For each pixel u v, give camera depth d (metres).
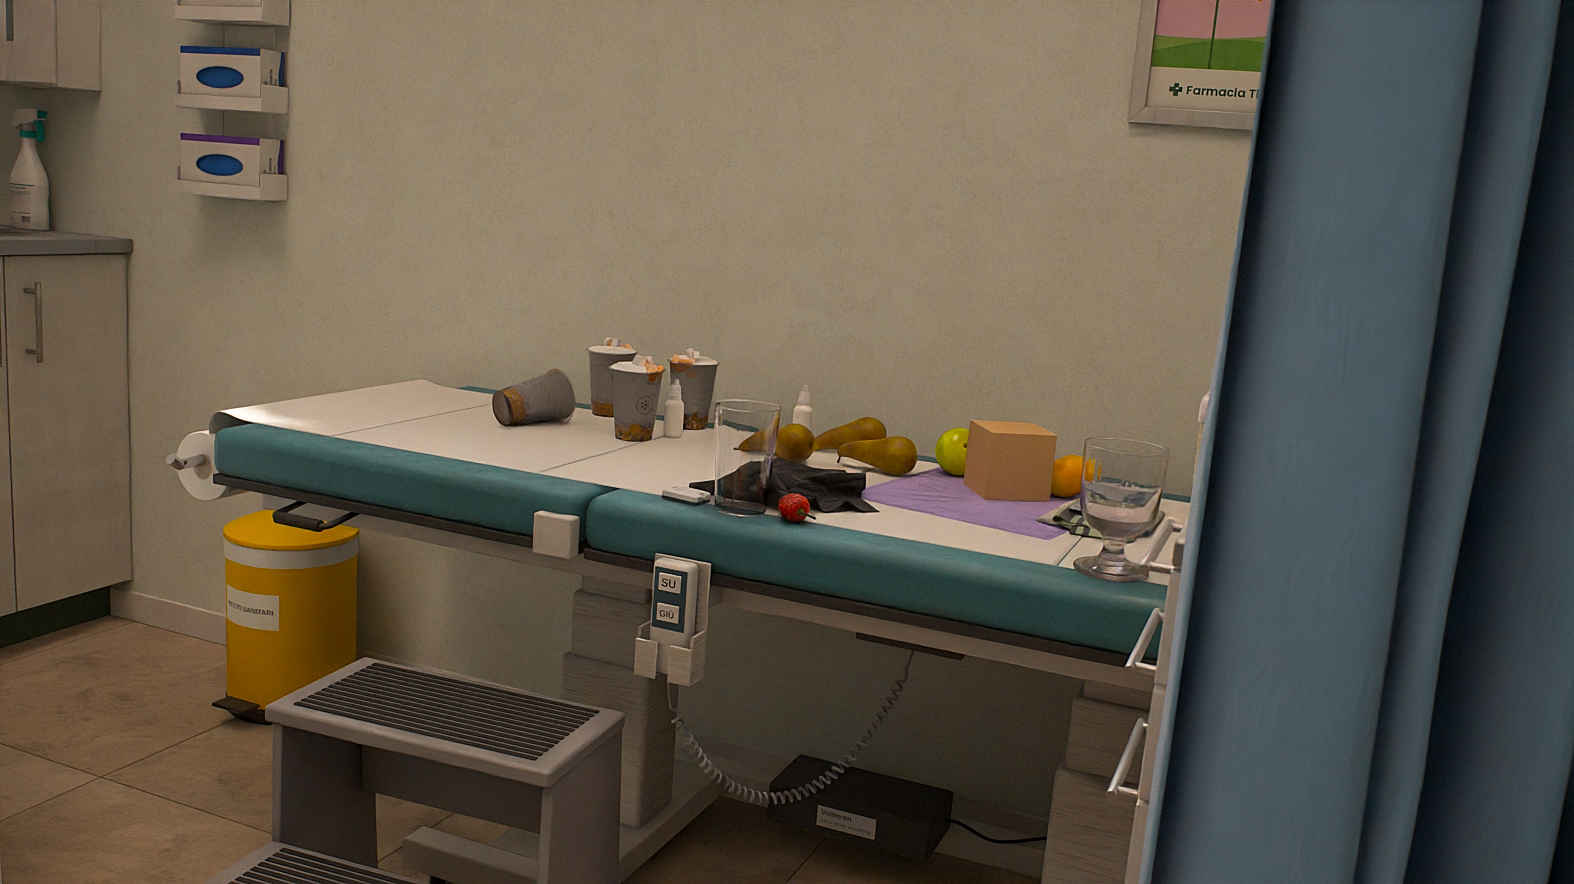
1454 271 0.622
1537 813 0.623
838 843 2.290
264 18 2.570
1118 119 2.068
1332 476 0.633
